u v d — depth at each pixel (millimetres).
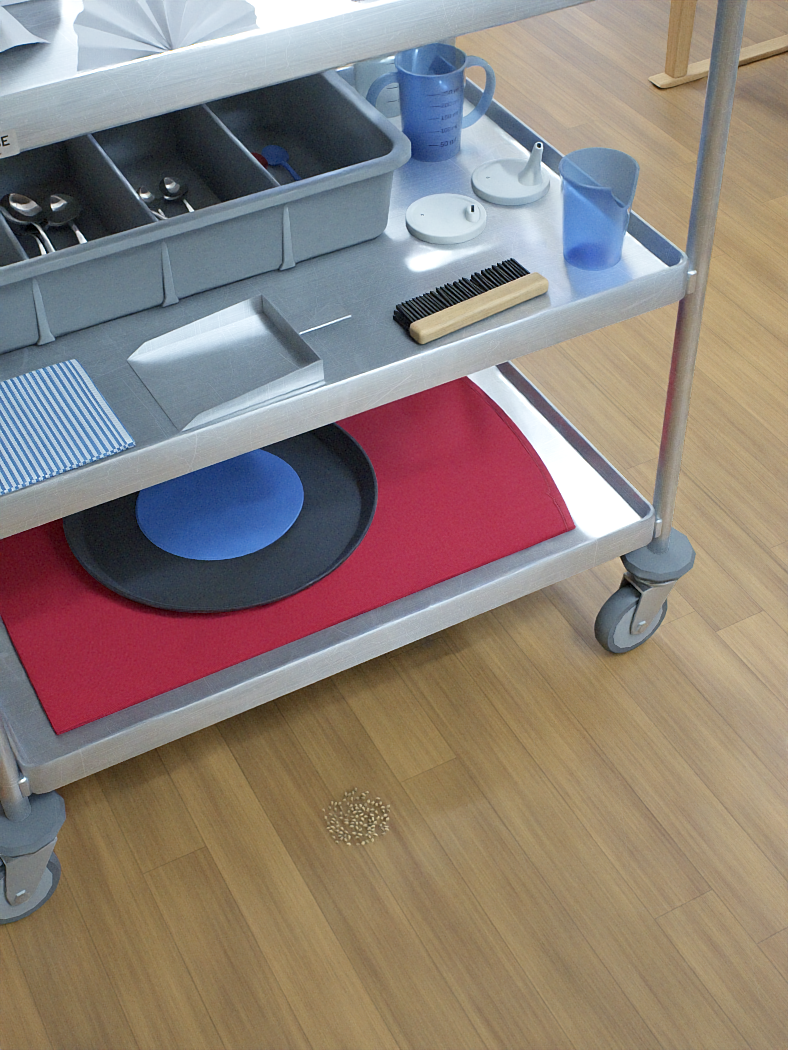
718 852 1570
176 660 1512
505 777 1647
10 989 1471
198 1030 1435
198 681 1497
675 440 1566
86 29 1034
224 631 1540
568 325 1370
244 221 1375
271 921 1521
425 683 1749
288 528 1641
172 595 1575
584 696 1729
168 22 1058
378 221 1458
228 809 1624
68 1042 1428
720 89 1289
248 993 1463
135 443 1258
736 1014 1435
